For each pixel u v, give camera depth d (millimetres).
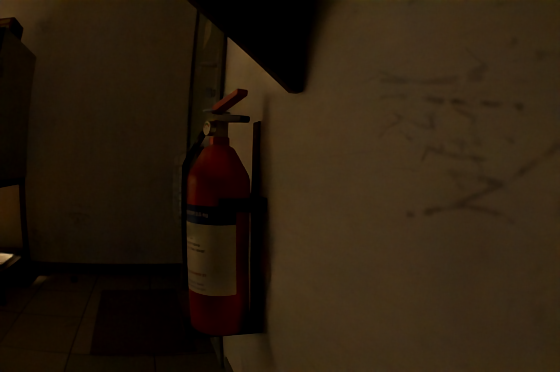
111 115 1893
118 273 1951
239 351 875
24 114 1563
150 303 1574
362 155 363
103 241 1915
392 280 311
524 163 183
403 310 293
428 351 255
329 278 426
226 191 628
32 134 1701
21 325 1065
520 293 179
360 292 360
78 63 1781
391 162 318
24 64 1445
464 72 229
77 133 1819
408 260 292
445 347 238
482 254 215
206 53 1459
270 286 632
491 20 196
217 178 623
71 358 953
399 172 307
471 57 220
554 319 150
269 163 639
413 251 286
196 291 643
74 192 1833
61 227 1807
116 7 1832
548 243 163
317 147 461
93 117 1851
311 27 475
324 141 443
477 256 219
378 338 324
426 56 266
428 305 263
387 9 310
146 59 1945
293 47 490
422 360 260
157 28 1950
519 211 187
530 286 173
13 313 1142
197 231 633
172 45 1997
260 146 690
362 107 362
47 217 1768
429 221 269
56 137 1767
